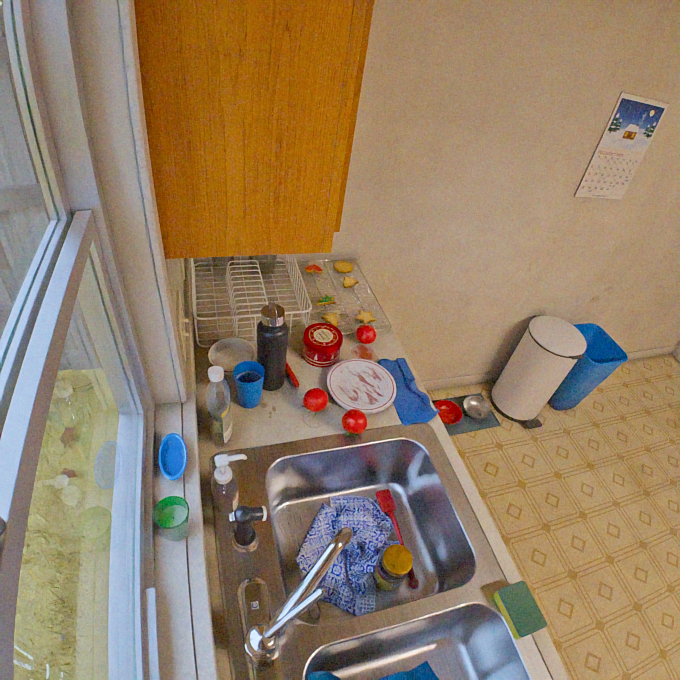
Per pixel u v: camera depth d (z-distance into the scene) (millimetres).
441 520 990
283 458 980
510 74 1288
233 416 1051
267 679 653
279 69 566
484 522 927
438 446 1057
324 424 1067
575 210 1766
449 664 862
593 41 1261
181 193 653
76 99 440
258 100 588
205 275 1454
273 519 1050
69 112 447
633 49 1305
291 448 1001
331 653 767
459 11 1123
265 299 1400
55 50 400
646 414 2496
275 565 806
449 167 1476
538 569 1740
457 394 2430
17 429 294
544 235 1823
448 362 2299
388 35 1130
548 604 1632
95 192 518
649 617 1604
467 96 1310
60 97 433
